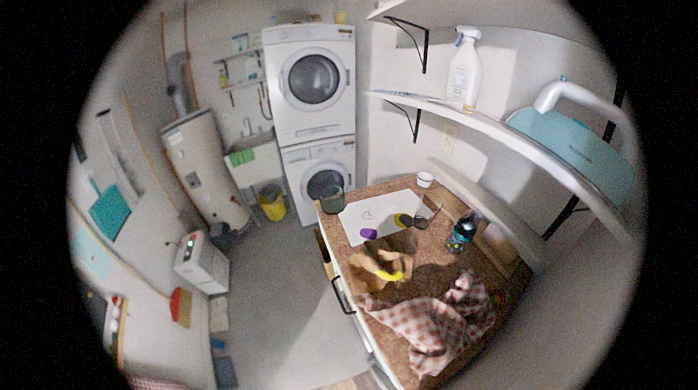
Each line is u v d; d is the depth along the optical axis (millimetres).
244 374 579
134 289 274
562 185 216
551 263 259
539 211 297
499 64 260
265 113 1361
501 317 250
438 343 197
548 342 76
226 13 521
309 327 935
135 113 349
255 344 774
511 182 373
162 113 661
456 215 503
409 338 232
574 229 190
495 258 366
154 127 591
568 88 79
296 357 759
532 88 210
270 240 1501
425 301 269
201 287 861
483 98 365
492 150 407
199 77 794
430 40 416
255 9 630
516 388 56
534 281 295
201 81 830
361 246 438
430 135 643
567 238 211
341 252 423
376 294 337
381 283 346
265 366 667
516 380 68
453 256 402
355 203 564
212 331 744
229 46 769
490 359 164
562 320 81
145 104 428
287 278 1217
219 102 1056
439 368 175
